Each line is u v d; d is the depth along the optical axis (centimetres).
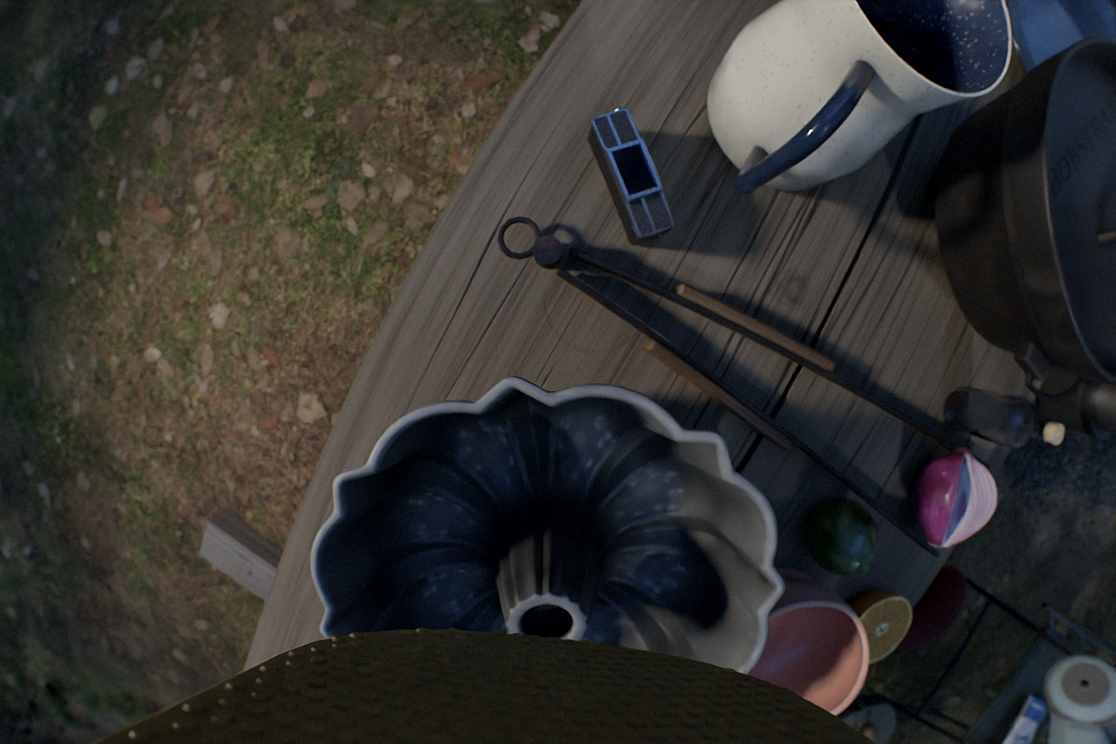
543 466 29.5
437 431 26.7
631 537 30.7
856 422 30.7
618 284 28.8
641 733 5.4
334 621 22.5
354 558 24.5
